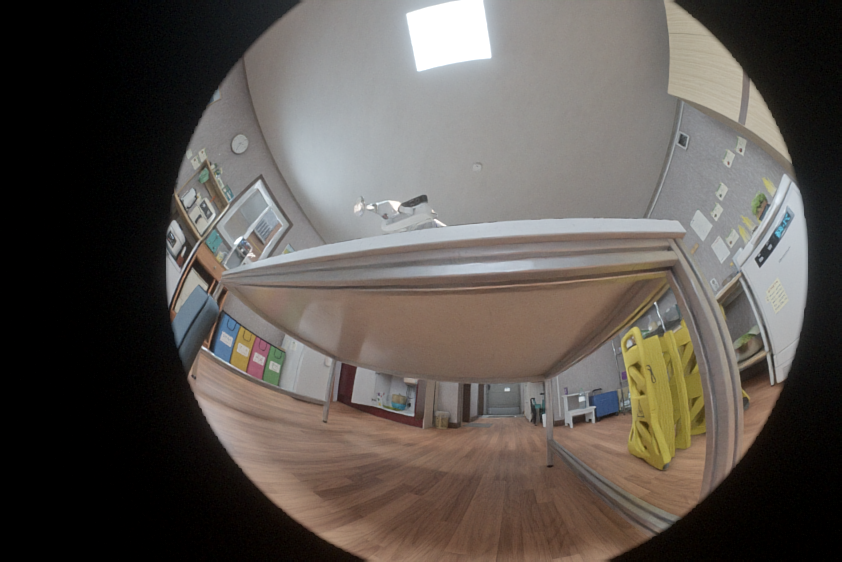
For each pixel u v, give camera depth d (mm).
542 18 604
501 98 1247
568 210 2144
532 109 1309
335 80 864
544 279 206
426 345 545
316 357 1551
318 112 1062
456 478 600
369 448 756
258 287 269
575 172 1760
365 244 230
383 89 1084
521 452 1095
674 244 182
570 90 1119
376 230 2400
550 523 184
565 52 840
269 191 1324
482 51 876
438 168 1779
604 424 1511
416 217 580
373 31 584
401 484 423
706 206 979
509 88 1171
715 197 835
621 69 824
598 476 252
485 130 1486
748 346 315
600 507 192
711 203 904
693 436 303
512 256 206
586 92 1103
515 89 1175
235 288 452
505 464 841
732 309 684
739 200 550
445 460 874
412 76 1038
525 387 3977
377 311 368
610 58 772
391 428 1541
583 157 1618
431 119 1382
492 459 953
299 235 1979
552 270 185
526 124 1425
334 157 1518
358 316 405
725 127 421
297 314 493
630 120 1202
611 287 285
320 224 2242
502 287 208
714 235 929
